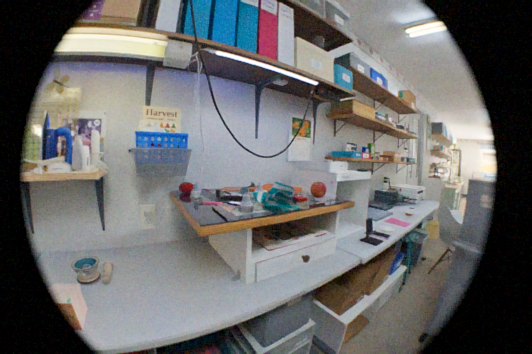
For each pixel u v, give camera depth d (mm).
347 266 736
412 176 2828
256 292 581
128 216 809
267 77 962
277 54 820
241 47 719
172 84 853
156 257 747
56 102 588
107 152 739
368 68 1337
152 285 565
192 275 651
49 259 548
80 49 457
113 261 662
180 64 670
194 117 929
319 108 1378
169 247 848
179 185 925
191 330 410
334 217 851
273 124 1178
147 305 470
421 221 1292
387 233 1056
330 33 1054
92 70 654
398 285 1390
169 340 376
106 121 716
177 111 861
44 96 547
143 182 835
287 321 755
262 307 518
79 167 535
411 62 1866
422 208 1610
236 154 1070
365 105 1329
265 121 1146
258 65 825
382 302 1289
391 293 1435
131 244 823
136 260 701
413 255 1875
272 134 1181
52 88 566
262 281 642
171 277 625
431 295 1309
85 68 635
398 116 2174
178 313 462
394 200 1729
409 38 1431
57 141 521
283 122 1216
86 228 709
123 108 753
